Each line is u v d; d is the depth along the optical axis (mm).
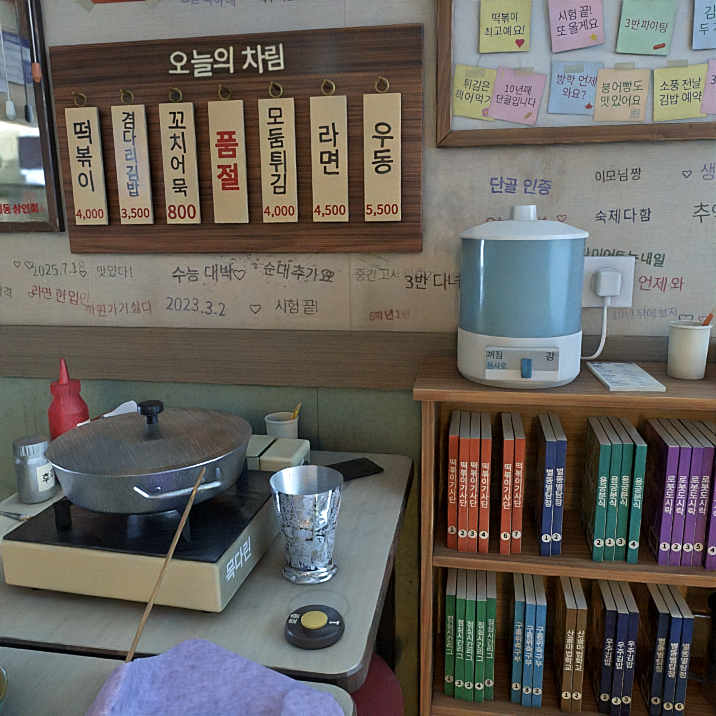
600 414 1122
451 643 1083
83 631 707
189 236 1188
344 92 1087
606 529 989
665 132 1010
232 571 737
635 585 1178
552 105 1039
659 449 990
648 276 1080
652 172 1046
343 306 1181
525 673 1063
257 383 1229
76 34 1157
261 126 1100
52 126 1195
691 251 1061
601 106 1027
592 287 1091
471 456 997
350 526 930
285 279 1188
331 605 747
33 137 1202
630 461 963
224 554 724
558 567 990
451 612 1070
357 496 1026
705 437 976
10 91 1191
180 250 1196
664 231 1061
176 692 613
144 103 1149
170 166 1142
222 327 1230
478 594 1062
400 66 1063
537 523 1067
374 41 1062
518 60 1035
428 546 1019
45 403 1332
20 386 1334
